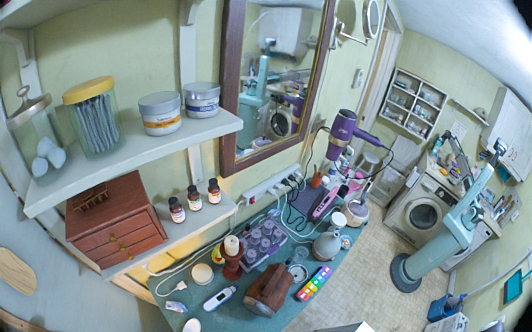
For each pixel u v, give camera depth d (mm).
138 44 215
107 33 167
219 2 255
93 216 217
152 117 213
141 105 201
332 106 848
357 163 2502
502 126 599
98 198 244
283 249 733
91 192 211
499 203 769
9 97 74
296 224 843
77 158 176
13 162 109
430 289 1096
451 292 915
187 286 557
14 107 90
